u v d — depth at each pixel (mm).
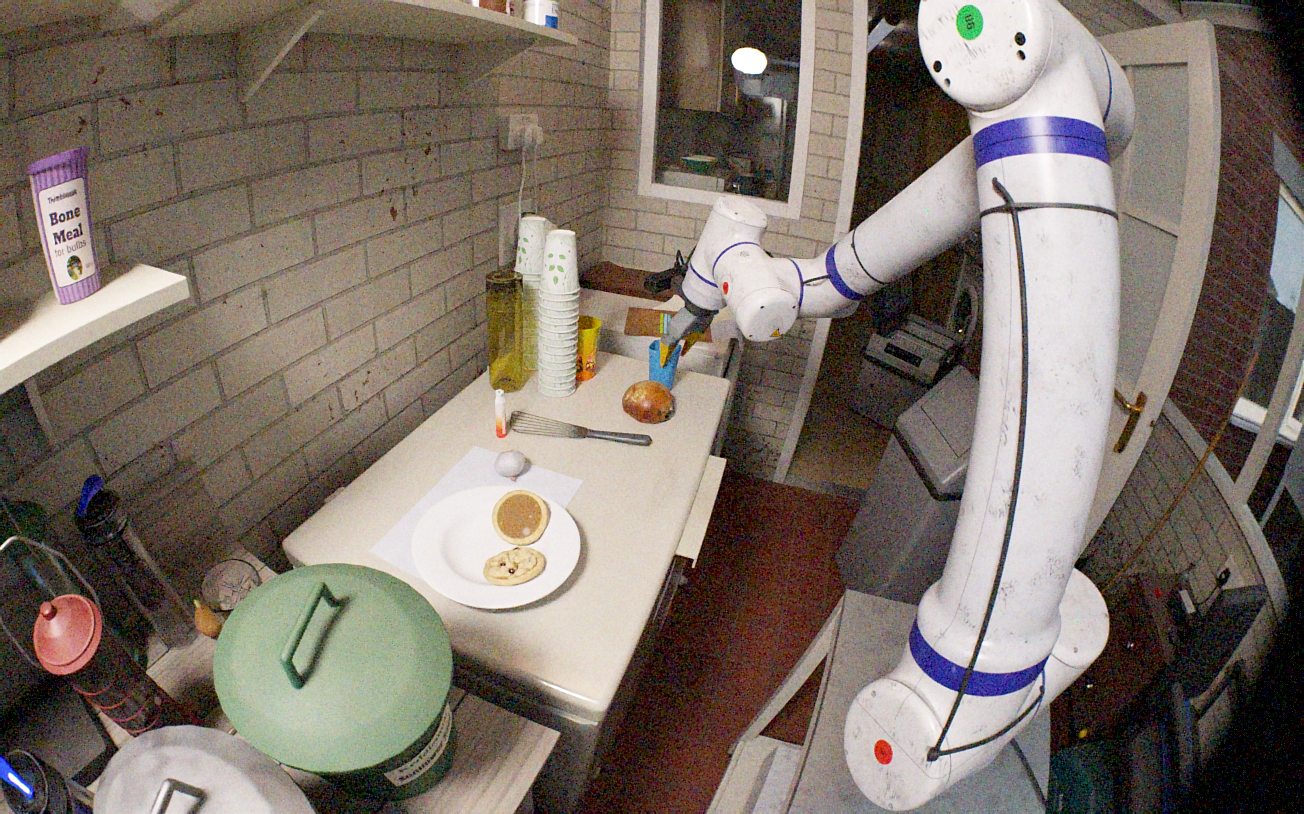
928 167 3838
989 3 201
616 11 1581
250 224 611
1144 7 522
